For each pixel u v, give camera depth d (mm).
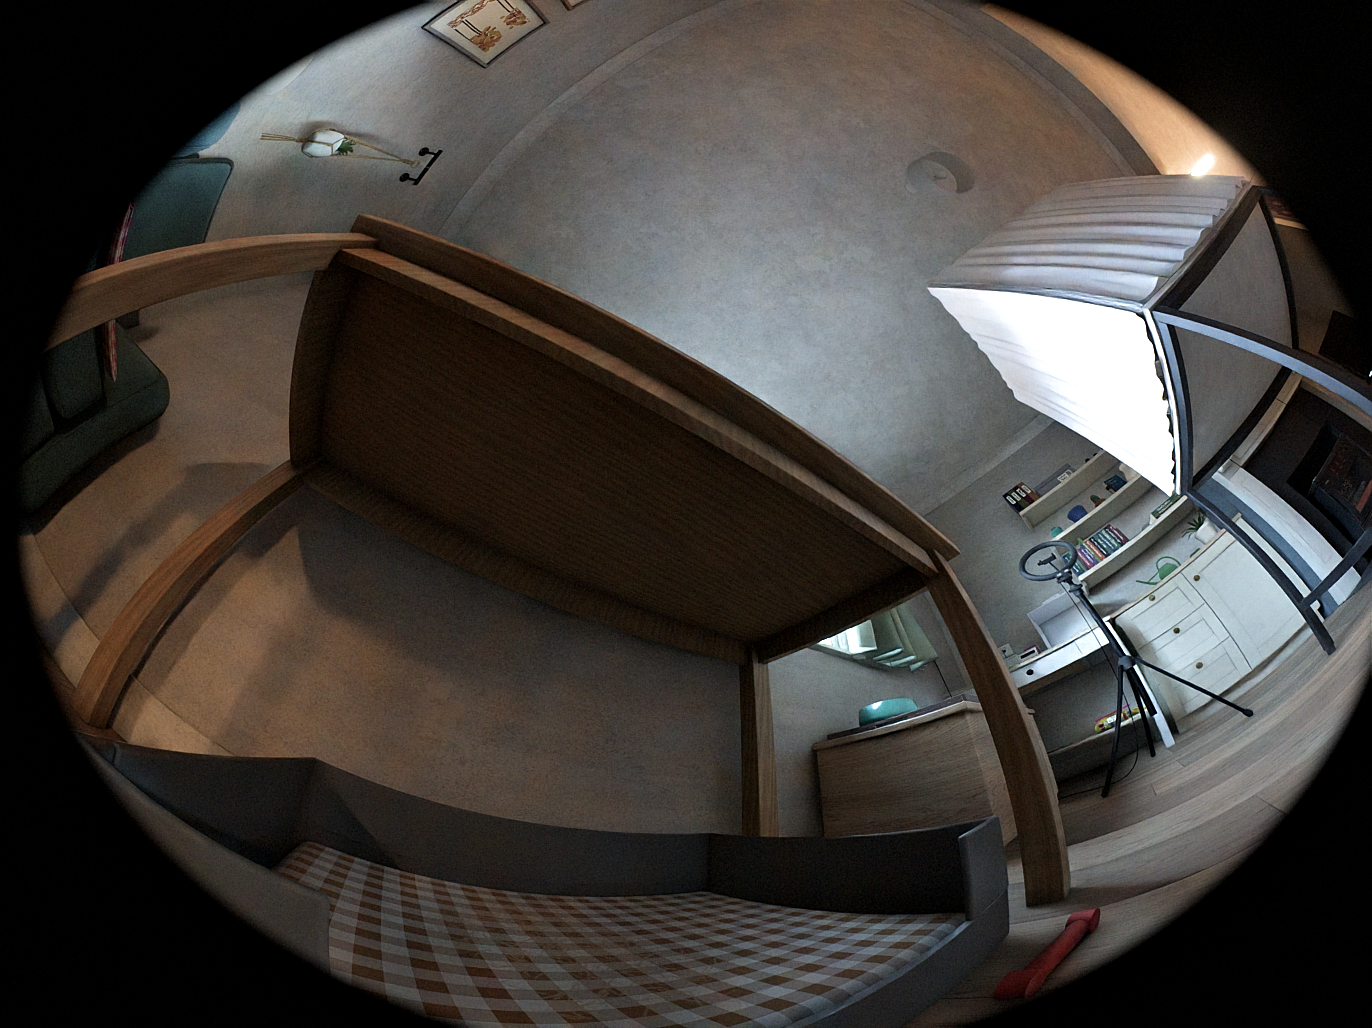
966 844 142
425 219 1107
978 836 154
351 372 386
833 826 528
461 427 468
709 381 428
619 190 1309
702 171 1229
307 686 301
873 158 1064
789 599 736
